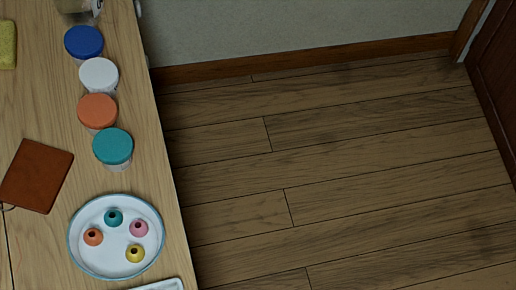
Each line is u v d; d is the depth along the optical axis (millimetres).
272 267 1788
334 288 1801
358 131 1996
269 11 1775
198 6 1680
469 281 1889
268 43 1900
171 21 1701
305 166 1918
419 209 1941
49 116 1002
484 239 1948
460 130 2072
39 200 941
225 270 1759
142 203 954
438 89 2112
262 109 1958
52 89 1019
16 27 1045
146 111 1037
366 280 1828
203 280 1737
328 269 1817
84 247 937
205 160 1863
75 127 1004
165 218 980
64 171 966
